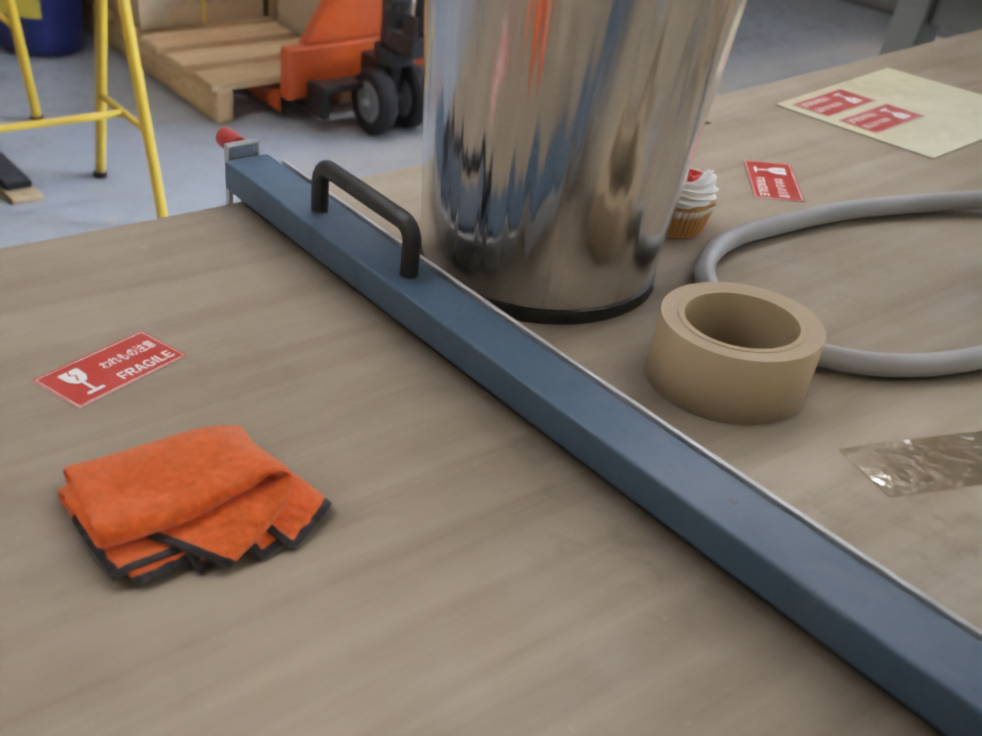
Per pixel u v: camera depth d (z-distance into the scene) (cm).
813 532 61.9
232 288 85.6
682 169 82.1
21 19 343.5
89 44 364.3
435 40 78.7
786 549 60.5
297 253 91.2
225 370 76.4
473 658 57.0
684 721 55.0
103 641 56.0
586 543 64.9
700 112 79.4
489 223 81.6
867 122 124.6
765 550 60.3
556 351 75.5
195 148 307.7
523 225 80.5
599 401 70.7
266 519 61.5
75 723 52.0
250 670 55.2
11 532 61.9
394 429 72.5
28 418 70.3
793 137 120.5
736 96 129.9
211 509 61.5
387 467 69.2
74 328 79.1
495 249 82.6
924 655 55.1
